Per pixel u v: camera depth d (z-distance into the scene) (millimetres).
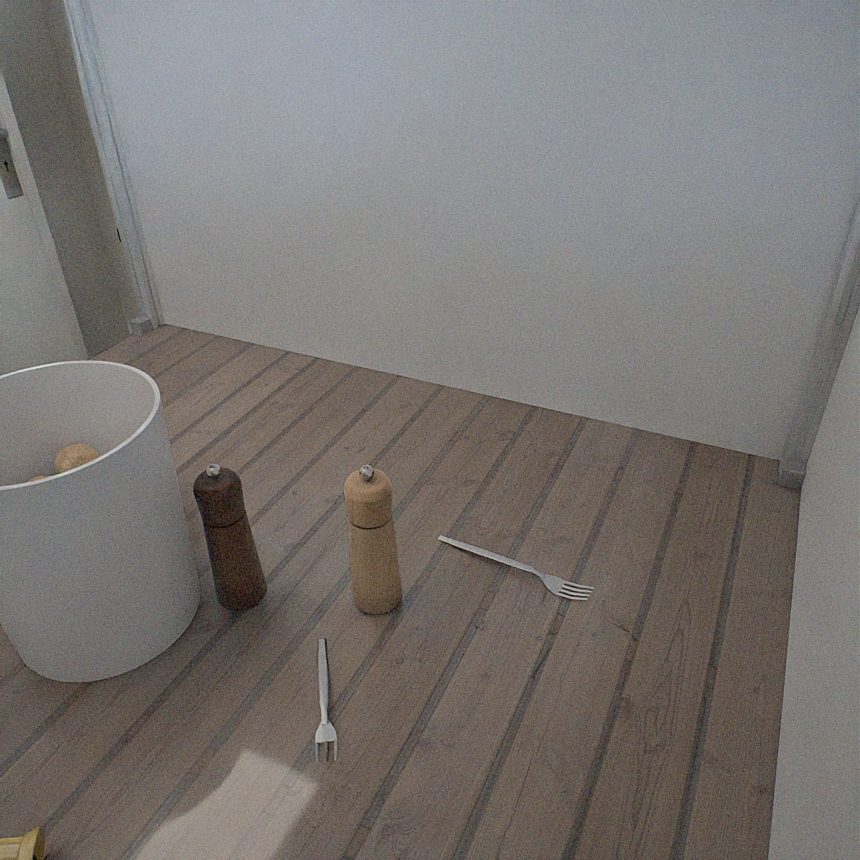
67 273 2125
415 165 1015
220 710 693
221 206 1201
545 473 992
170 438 1080
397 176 1035
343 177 1074
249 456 1038
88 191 2127
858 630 473
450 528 903
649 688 704
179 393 1188
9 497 577
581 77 863
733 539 876
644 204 908
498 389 1151
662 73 824
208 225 1235
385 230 1090
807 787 502
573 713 683
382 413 1126
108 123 1196
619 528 897
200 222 1239
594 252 968
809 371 898
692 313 953
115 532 644
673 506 930
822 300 875
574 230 964
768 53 771
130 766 646
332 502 949
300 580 834
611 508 929
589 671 723
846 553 571
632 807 607
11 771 643
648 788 621
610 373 1051
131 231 1283
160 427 676
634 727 670
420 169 1014
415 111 974
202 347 1323
